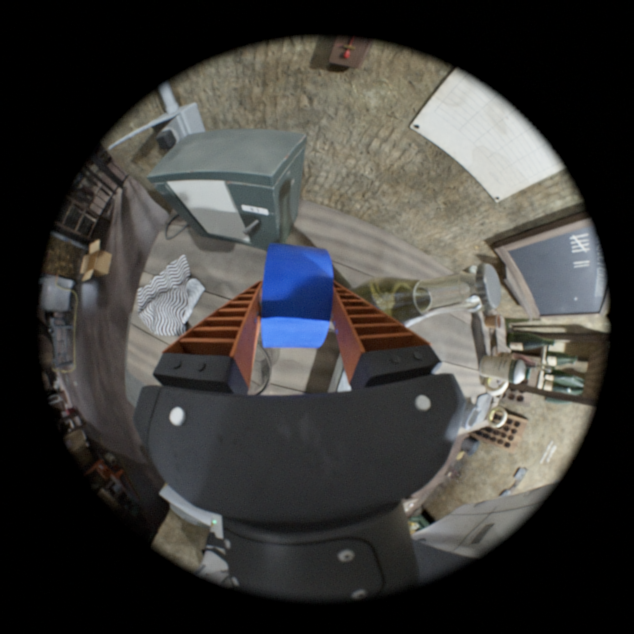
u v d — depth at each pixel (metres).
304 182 0.298
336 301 0.108
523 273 0.230
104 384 0.732
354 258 0.372
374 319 0.093
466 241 0.292
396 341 0.081
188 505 0.190
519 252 0.191
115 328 0.843
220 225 0.249
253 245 0.313
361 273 0.374
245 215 0.202
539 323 0.357
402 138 0.135
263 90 0.072
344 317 0.091
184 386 0.051
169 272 0.281
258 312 0.104
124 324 0.882
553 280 0.150
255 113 0.117
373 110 0.101
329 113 0.120
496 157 0.071
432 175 0.180
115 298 0.844
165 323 0.270
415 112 0.081
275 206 0.175
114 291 0.838
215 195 0.160
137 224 0.887
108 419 0.675
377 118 0.113
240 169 0.115
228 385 0.052
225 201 0.175
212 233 0.289
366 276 0.376
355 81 0.056
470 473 1.166
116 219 0.767
